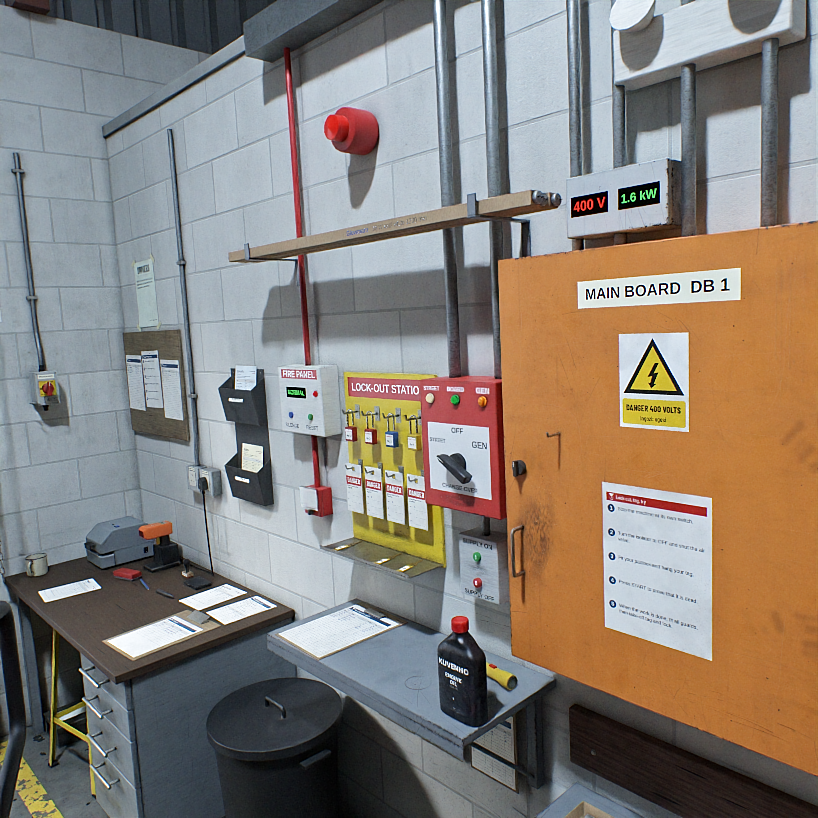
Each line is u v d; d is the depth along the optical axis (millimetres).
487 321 1749
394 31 1866
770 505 1120
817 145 1180
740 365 1129
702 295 1160
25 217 3118
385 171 1955
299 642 1980
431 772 2115
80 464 3332
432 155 1819
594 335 1317
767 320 1091
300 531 2489
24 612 3106
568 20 1422
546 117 1557
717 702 1224
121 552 3150
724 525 1178
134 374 3363
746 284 1108
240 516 2798
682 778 1471
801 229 1042
